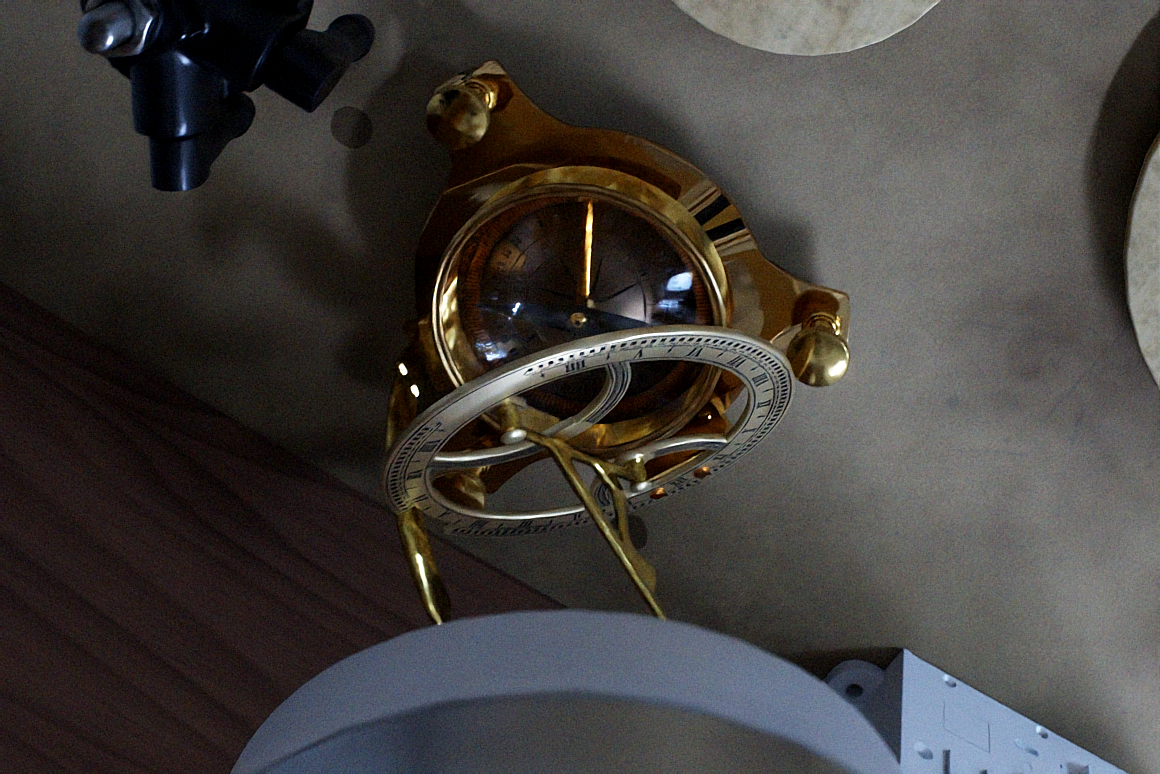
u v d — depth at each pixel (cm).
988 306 38.9
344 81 39.2
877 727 42.5
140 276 43.0
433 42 38.3
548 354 31.3
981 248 38.2
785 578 43.7
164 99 28.4
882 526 42.4
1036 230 37.7
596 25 37.4
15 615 34.5
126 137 41.0
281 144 40.3
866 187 38.0
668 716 10.5
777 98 37.4
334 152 40.2
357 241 41.3
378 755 10.1
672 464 39.8
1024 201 37.4
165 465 41.5
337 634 39.7
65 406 41.2
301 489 43.6
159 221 42.1
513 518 38.4
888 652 44.3
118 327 44.0
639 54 37.5
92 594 36.4
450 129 35.8
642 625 15.5
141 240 42.5
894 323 39.6
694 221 37.7
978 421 40.4
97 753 32.7
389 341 42.5
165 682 35.4
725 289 38.3
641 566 34.8
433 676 14.3
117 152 41.3
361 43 30.5
